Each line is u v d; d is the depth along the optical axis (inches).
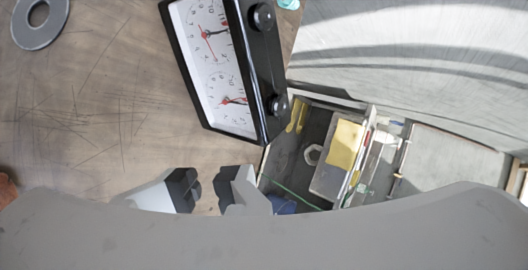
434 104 32.63
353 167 45.44
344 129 45.49
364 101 59.45
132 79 6.02
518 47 5.49
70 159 4.71
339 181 49.57
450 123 38.94
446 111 32.50
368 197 61.91
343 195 46.00
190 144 8.87
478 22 7.89
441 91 25.04
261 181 63.57
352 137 44.25
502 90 12.29
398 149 57.67
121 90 5.81
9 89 2.36
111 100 5.60
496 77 11.54
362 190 60.39
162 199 3.13
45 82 3.49
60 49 3.62
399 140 55.38
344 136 45.31
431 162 49.97
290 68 50.58
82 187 5.19
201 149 9.46
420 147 52.96
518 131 15.82
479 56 11.33
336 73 41.57
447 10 9.54
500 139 25.65
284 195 81.93
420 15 12.38
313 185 53.77
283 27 11.57
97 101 5.19
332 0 16.65
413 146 54.53
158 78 6.82
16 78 2.52
